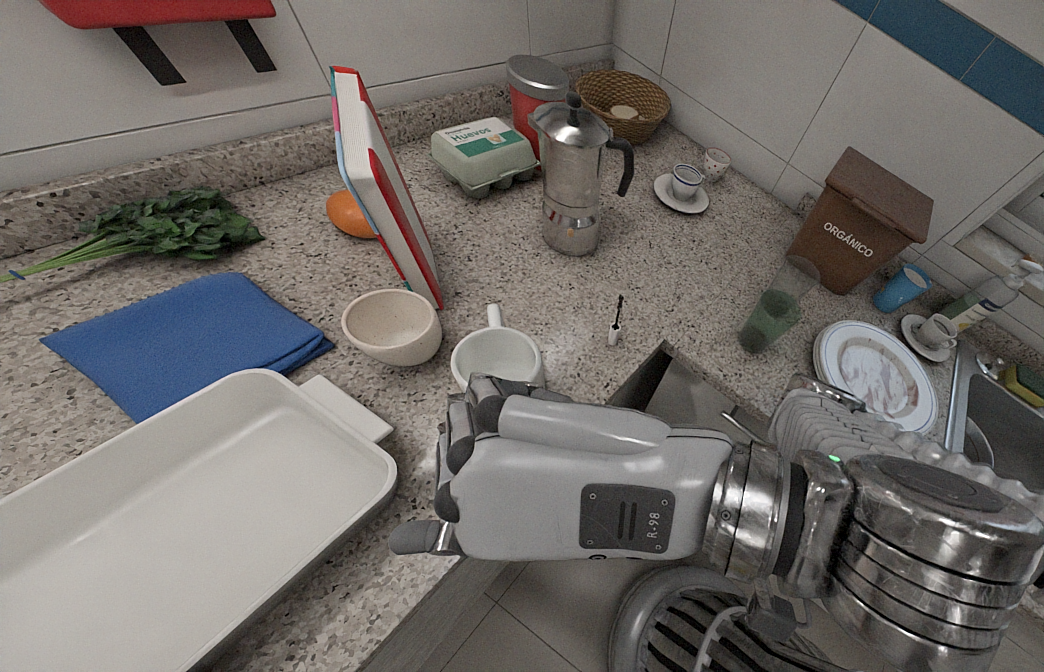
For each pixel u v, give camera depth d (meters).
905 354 0.674
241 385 0.329
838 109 0.700
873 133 0.696
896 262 0.817
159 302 0.356
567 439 0.137
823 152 0.763
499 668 0.980
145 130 0.390
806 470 0.143
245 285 0.394
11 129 0.330
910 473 0.138
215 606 0.286
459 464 0.133
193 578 0.289
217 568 0.296
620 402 0.855
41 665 0.249
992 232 0.791
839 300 0.751
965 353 0.792
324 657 0.294
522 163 0.598
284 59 0.440
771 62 0.707
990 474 0.282
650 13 0.762
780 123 0.769
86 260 0.357
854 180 0.609
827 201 0.624
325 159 0.522
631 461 0.142
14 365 0.324
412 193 0.552
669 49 0.789
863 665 1.264
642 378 1.051
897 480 0.132
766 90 0.743
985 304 0.703
